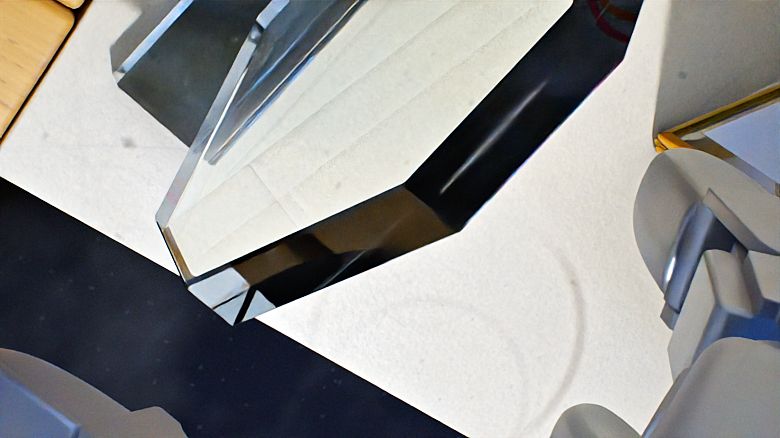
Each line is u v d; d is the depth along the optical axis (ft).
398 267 1.666
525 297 1.708
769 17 1.678
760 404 0.816
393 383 1.703
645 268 1.730
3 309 2.477
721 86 1.688
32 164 1.551
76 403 0.858
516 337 1.719
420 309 1.685
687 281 1.081
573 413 1.216
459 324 1.700
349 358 1.683
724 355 0.853
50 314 2.494
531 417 1.751
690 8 1.655
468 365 1.716
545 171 1.672
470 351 1.712
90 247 2.496
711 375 0.835
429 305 1.686
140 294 2.523
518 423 1.750
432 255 1.671
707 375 0.836
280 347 2.596
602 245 1.711
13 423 0.864
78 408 0.854
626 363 1.758
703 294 0.983
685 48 1.667
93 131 1.555
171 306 2.538
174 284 2.534
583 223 1.698
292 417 2.630
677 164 1.121
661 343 1.761
